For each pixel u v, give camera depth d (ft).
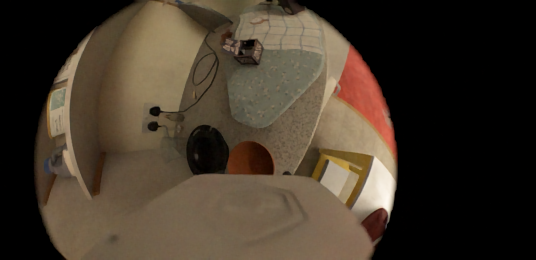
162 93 1.303
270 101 0.558
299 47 0.231
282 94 0.488
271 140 0.763
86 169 0.470
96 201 0.508
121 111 0.997
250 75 0.592
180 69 1.211
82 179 0.371
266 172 0.781
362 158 0.270
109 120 0.913
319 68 0.229
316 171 2.009
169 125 1.736
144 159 1.345
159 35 0.545
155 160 1.420
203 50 1.029
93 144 0.674
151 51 0.704
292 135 0.635
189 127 1.497
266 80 0.527
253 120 0.676
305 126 0.548
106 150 1.068
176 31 0.620
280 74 0.444
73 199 0.305
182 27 0.594
